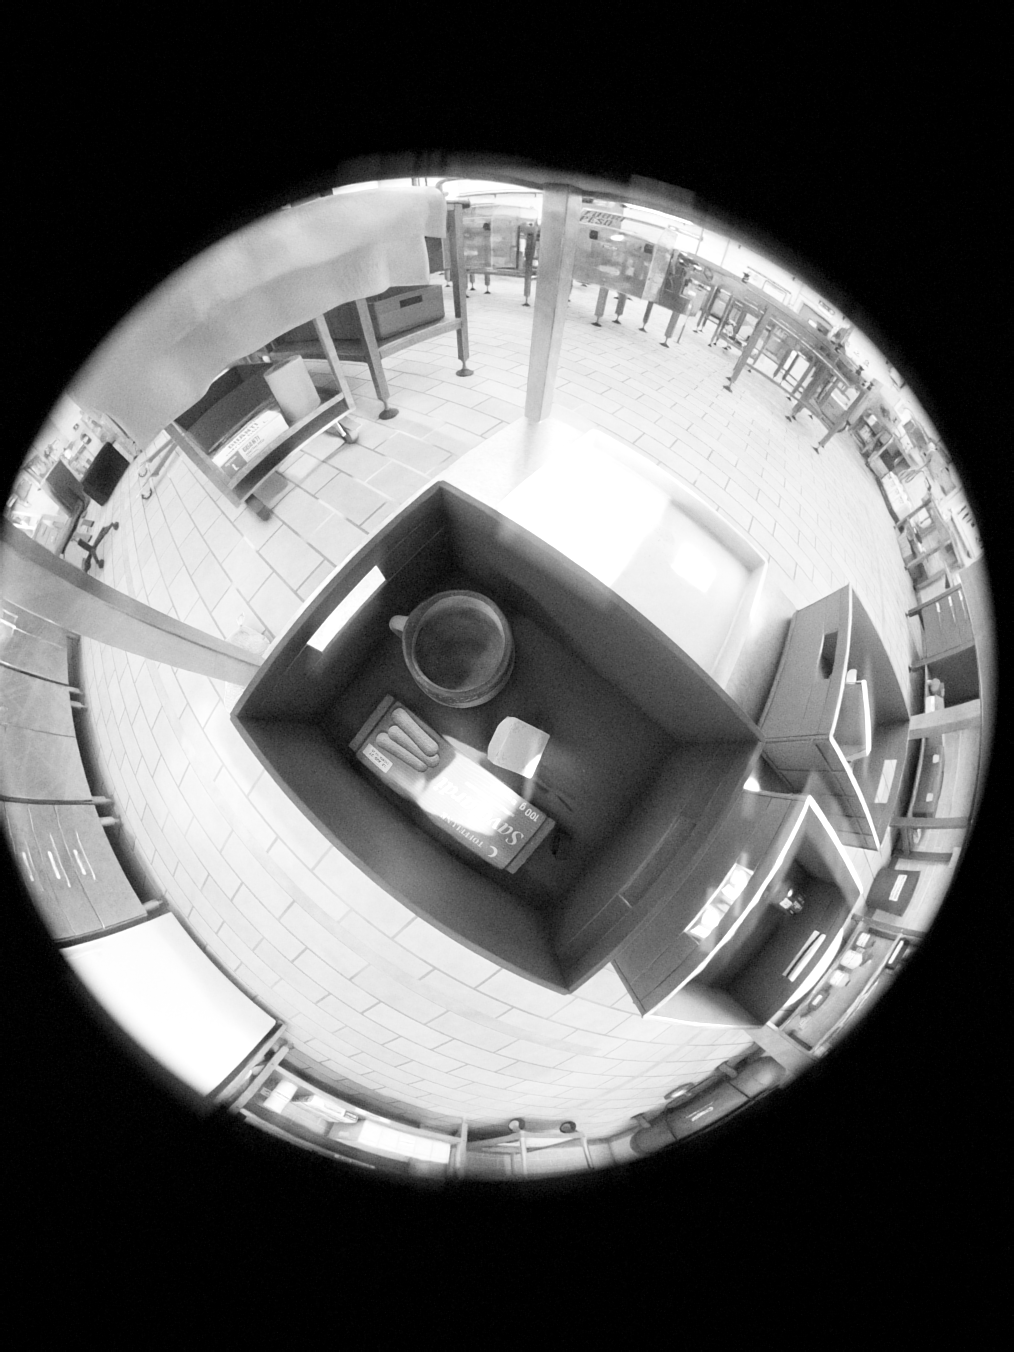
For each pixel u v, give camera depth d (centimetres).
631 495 46.1
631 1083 34.8
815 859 25.2
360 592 43.0
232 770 64.4
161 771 63.2
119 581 79.8
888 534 92.8
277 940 54.3
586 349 103.9
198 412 67.0
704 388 101.6
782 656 39.8
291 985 50.3
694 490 81.1
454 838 33.0
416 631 32.0
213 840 59.9
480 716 38.4
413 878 23.3
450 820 33.2
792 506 83.5
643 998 18.8
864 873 48.2
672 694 29.0
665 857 35.3
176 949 36.6
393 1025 48.8
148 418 10.1
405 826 32.3
